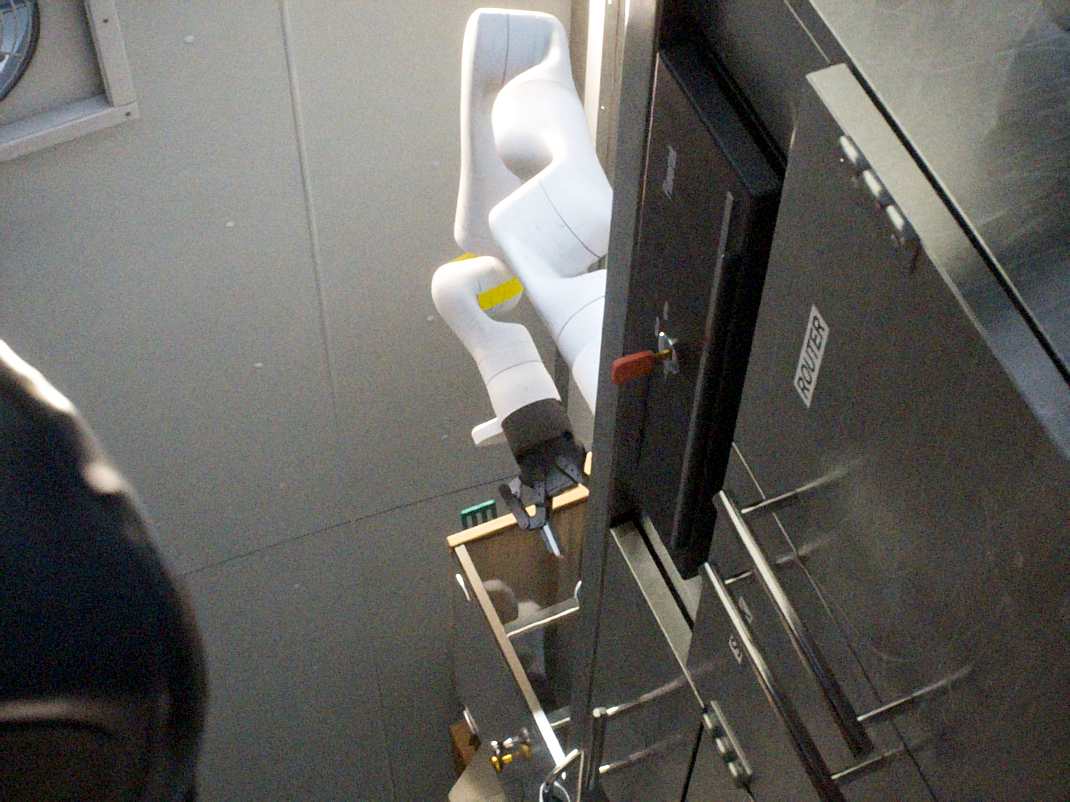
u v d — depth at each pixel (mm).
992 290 734
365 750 4662
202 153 2632
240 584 3713
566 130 1708
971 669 842
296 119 2643
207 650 3891
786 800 1193
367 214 2884
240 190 2730
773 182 902
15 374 323
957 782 903
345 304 3061
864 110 784
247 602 3786
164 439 3188
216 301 2928
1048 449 702
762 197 899
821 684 924
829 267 842
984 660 825
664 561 1360
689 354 1069
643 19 954
